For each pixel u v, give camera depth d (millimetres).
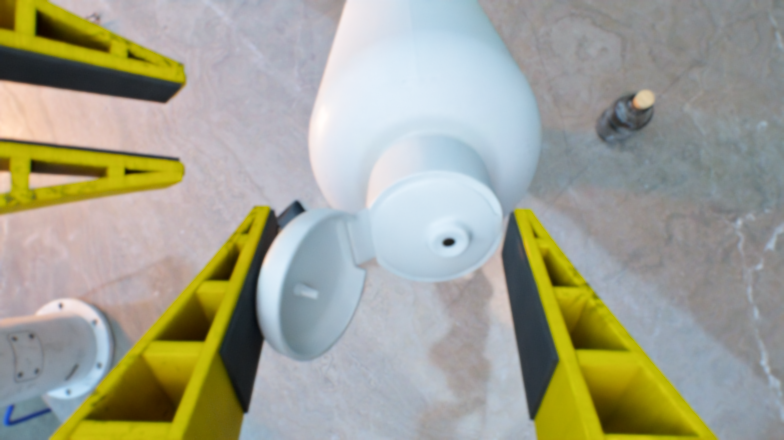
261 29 623
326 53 606
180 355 81
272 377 589
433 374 557
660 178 530
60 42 88
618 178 537
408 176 110
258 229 107
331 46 605
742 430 500
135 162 95
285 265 95
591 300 90
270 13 623
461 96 125
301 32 614
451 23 139
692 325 515
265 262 98
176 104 637
